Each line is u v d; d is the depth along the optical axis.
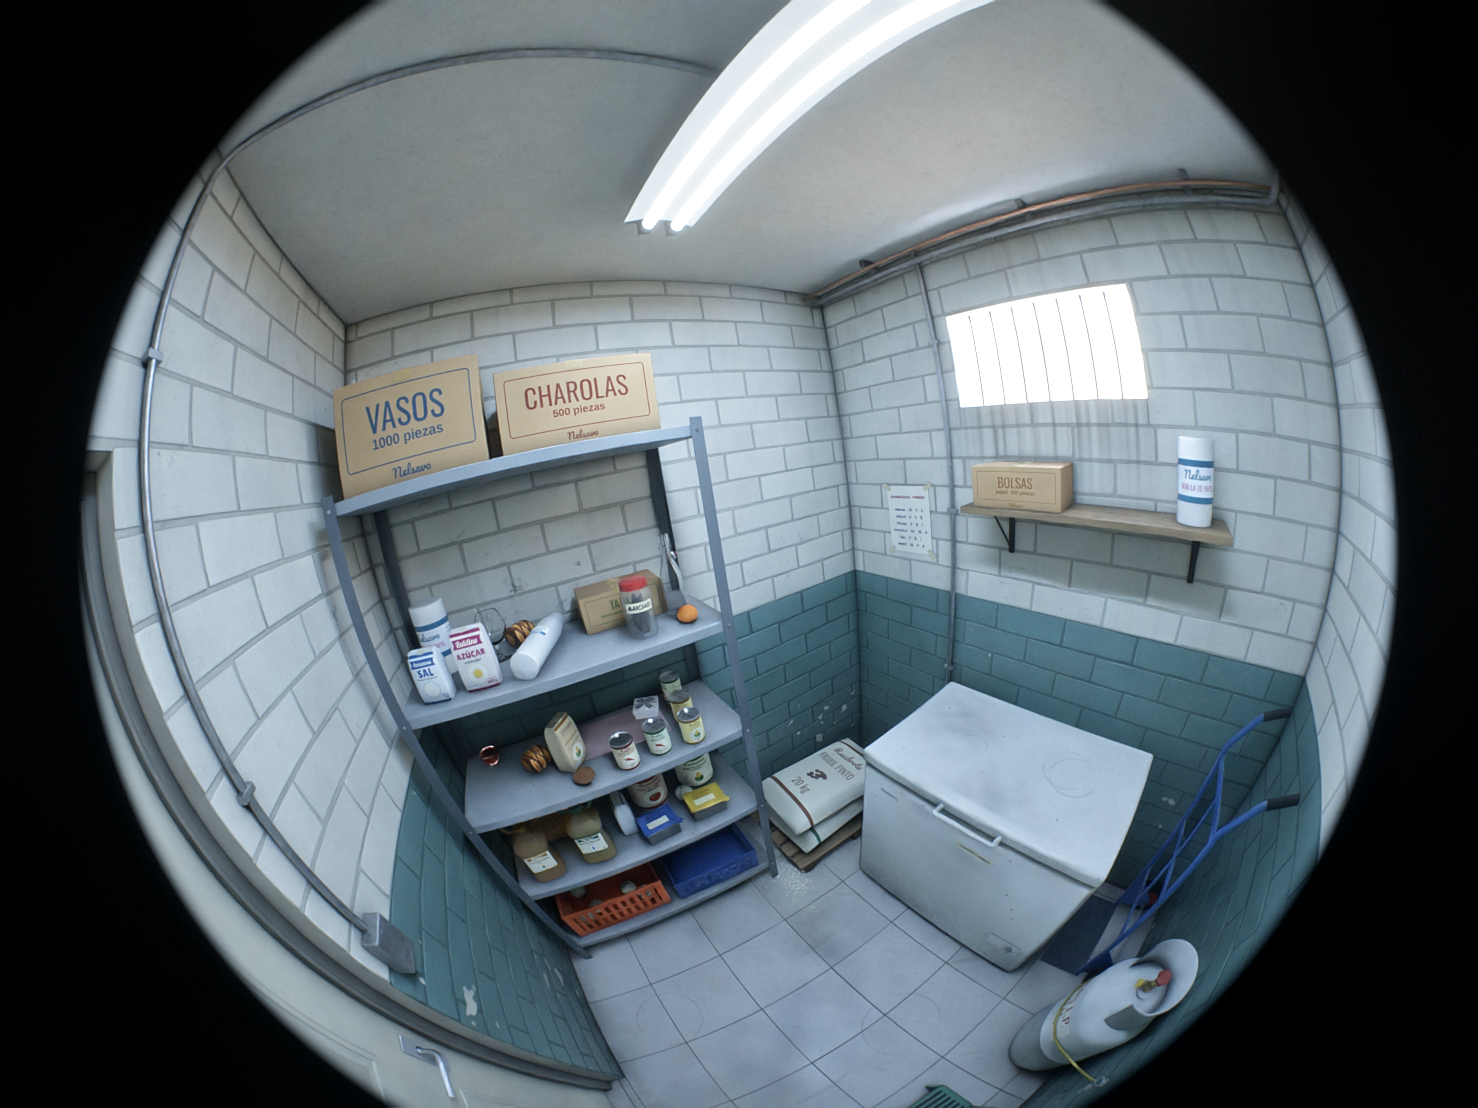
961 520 1.413
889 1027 0.621
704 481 1.074
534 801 0.958
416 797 0.729
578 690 1.374
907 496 1.615
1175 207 0.317
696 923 1.262
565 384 0.908
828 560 1.909
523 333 1.112
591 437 0.962
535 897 0.924
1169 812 0.637
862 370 1.632
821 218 0.971
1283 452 0.301
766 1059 0.572
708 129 0.478
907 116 0.462
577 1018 0.635
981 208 0.804
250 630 0.308
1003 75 0.244
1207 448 0.489
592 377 0.936
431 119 0.255
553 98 0.340
